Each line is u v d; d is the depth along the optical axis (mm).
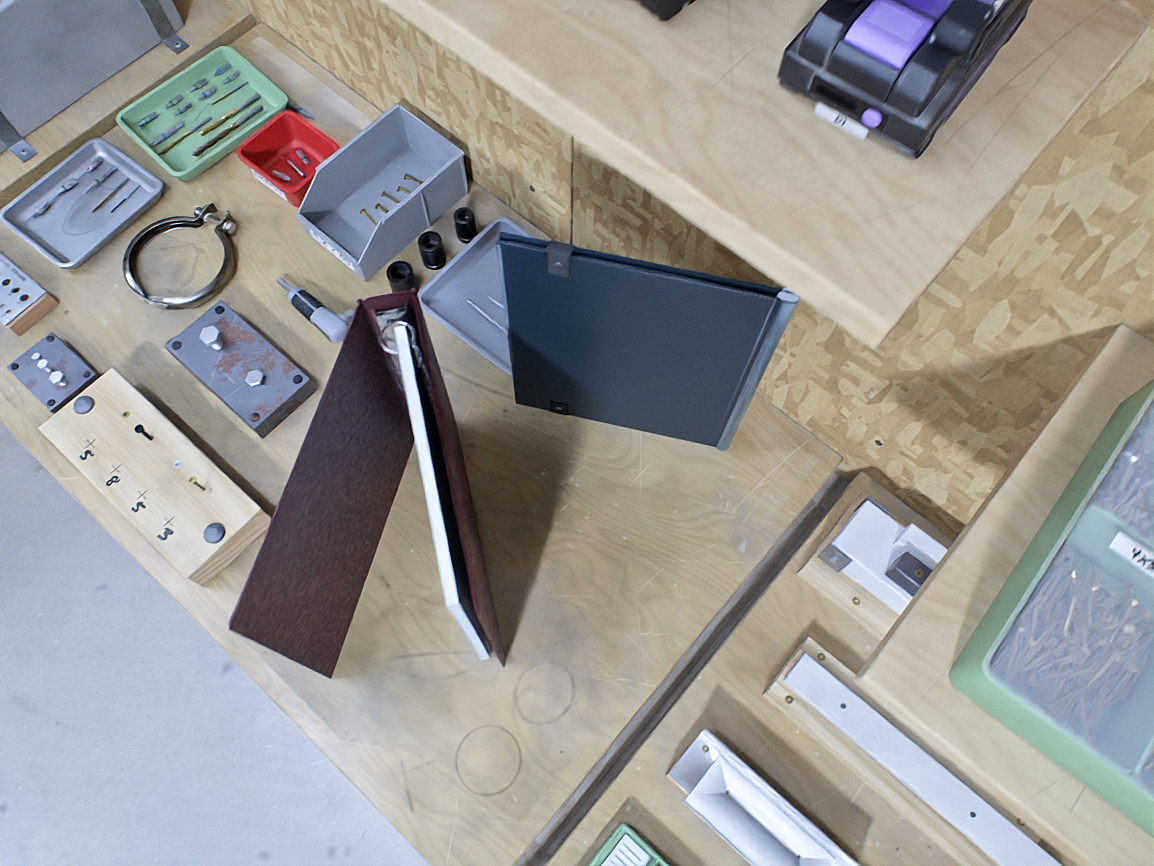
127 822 1610
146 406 921
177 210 1071
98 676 1709
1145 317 560
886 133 386
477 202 1080
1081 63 422
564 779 827
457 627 880
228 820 1613
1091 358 577
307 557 717
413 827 810
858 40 367
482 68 439
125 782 1636
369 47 1030
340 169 1032
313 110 1133
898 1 373
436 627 880
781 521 926
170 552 861
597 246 996
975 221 386
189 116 1123
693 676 903
